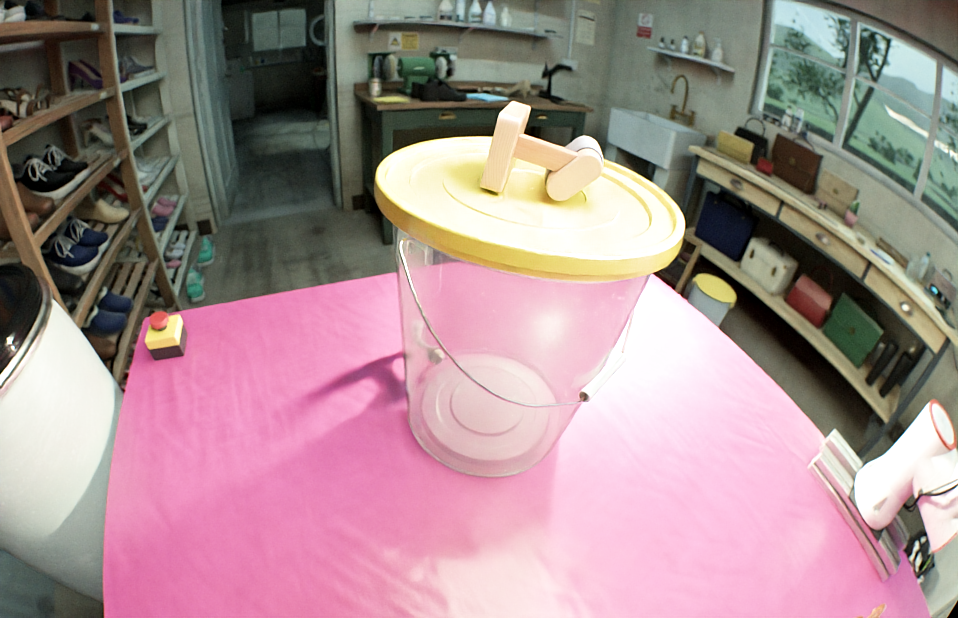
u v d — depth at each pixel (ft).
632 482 1.537
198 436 1.727
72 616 1.791
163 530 1.269
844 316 3.636
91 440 1.485
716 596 0.941
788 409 1.717
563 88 9.268
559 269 0.834
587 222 1.057
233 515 1.402
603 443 1.745
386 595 1.172
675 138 6.346
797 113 4.581
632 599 1.054
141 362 2.107
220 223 8.633
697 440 1.677
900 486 0.590
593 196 1.233
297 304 2.664
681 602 0.977
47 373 1.297
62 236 3.375
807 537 0.974
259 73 21.553
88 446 1.449
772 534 1.087
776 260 4.856
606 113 9.941
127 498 1.353
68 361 1.487
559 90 9.270
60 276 2.912
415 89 6.761
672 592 1.031
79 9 3.719
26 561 1.029
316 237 8.246
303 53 22.465
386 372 2.175
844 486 1.014
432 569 1.270
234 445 1.712
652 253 0.847
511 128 1.053
